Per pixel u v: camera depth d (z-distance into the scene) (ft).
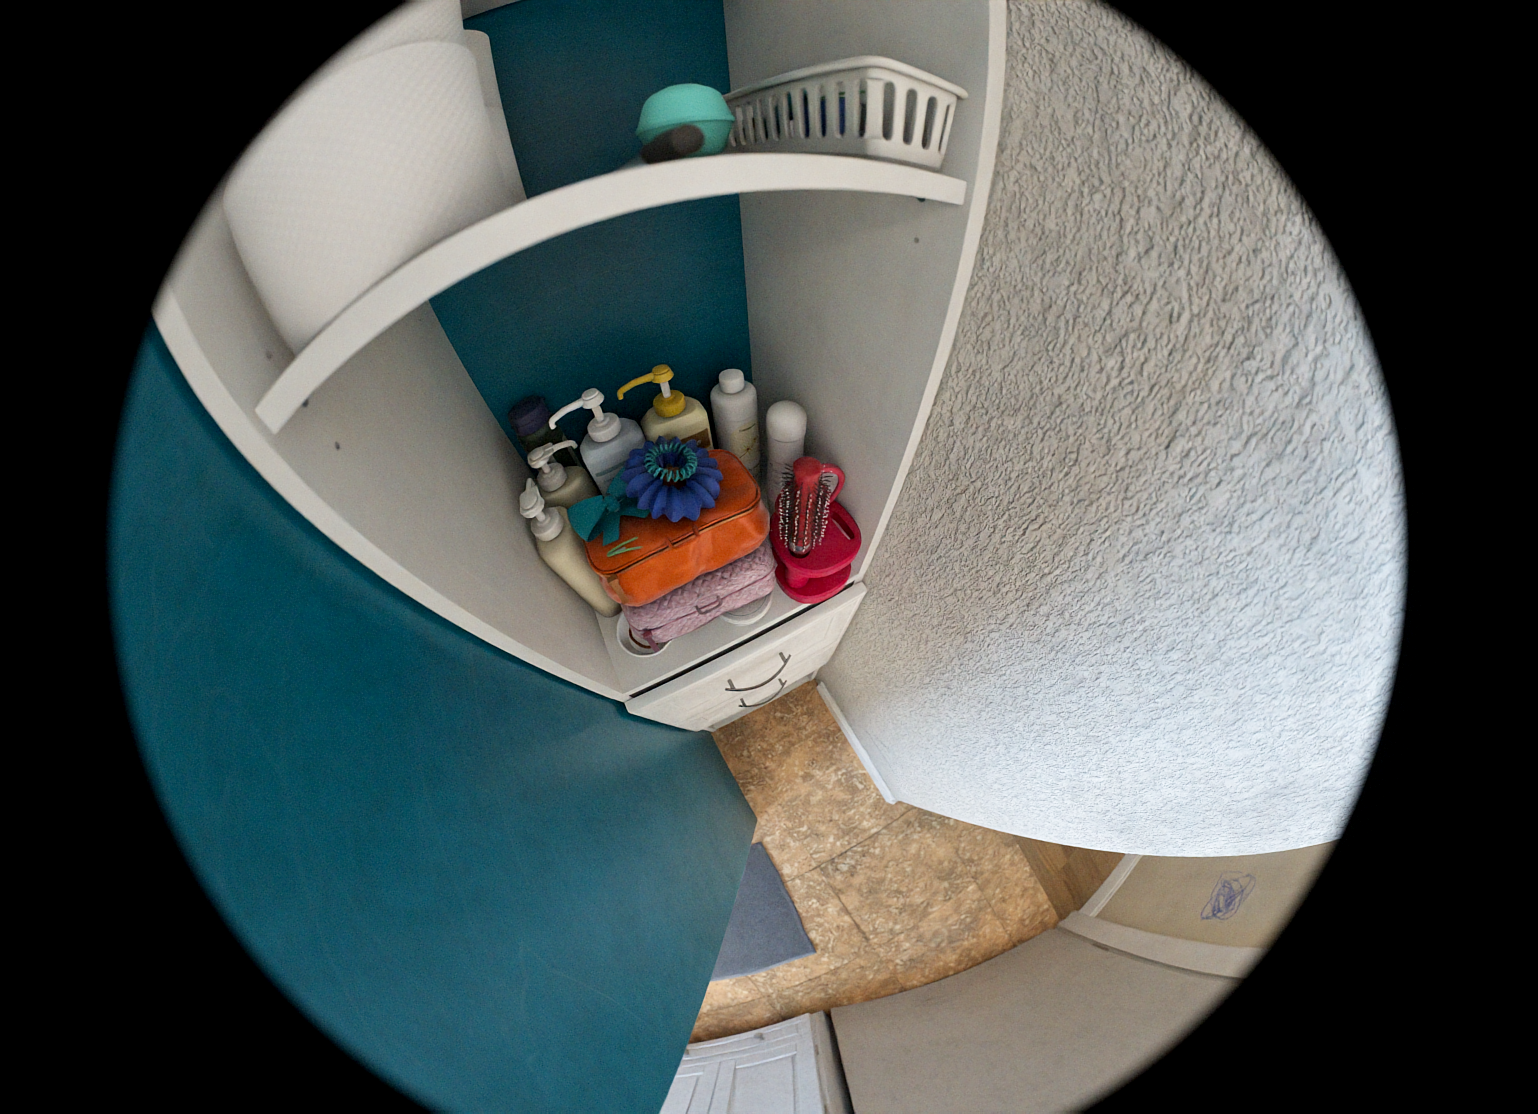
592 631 1.429
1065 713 0.768
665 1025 0.295
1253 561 0.211
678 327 1.322
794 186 0.324
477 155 0.174
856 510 1.400
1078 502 0.578
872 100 0.241
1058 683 0.778
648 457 1.070
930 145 0.315
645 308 1.188
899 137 0.299
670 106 0.306
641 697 1.493
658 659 1.482
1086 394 0.461
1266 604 0.185
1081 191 0.230
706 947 0.691
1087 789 0.695
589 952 0.359
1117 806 0.564
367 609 0.373
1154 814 0.419
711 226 1.018
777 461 1.477
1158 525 0.405
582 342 1.169
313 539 0.280
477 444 0.946
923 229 0.518
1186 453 0.307
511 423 1.132
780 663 2.137
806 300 1.012
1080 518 0.586
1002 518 0.813
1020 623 0.874
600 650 1.410
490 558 0.808
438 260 0.208
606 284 1.035
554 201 0.232
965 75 0.173
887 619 1.692
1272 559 0.169
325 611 0.276
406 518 0.490
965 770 1.464
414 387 0.599
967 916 2.231
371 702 0.308
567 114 0.456
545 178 0.615
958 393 0.768
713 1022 1.683
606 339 1.212
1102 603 0.585
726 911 1.016
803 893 2.668
